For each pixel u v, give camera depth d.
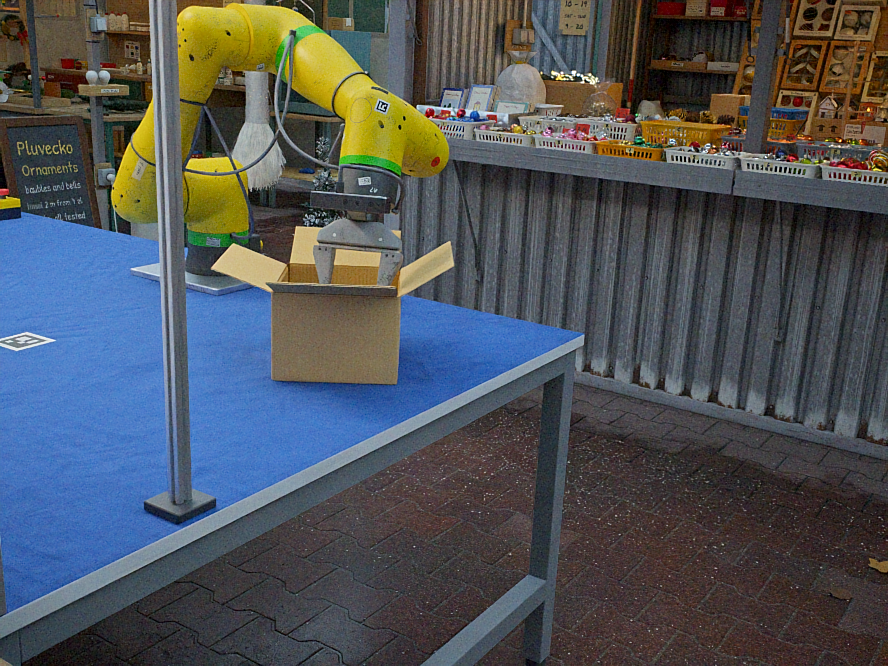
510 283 4.075
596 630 2.314
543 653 2.149
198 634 2.224
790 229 3.394
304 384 1.609
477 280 4.175
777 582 2.567
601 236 3.818
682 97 6.349
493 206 4.047
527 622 2.139
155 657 2.136
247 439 1.383
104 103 5.708
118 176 2.049
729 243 3.530
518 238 4.009
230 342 1.805
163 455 1.318
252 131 3.358
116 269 2.295
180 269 1.090
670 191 3.604
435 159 1.745
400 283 1.667
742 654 2.253
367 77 1.848
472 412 1.668
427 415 1.529
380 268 1.617
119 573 1.063
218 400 1.522
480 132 3.708
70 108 5.829
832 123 4.046
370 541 2.666
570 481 3.094
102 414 1.445
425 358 1.771
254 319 1.956
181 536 1.130
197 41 1.807
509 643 2.247
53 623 1.015
